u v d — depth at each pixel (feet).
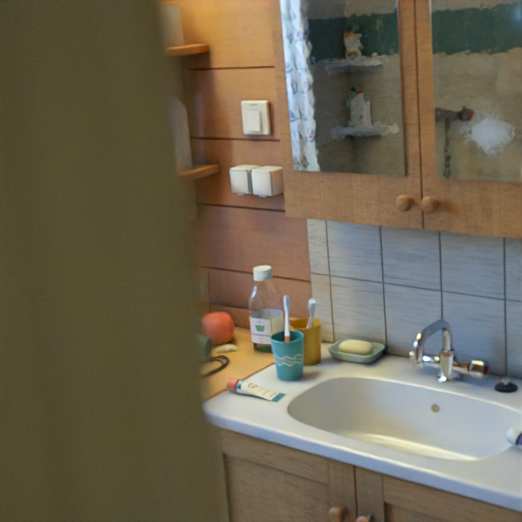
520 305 6.516
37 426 0.537
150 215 0.594
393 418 6.895
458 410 6.555
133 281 0.583
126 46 0.564
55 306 0.538
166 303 0.613
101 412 0.574
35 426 0.536
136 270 0.585
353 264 7.317
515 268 6.469
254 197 7.813
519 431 5.664
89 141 0.545
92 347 0.563
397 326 7.208
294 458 6.210
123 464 0.593
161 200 0.600
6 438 0.521
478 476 5.408
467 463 5.565
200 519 0.661
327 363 7.251
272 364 7.366
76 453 0.562
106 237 0.563
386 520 5.878
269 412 6.479
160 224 0.601
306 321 7.355
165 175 0.600
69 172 0.536
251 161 7.734
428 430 6.729
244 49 7.482
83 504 0.570
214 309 8.360
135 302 0.587
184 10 7.766
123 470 0.593
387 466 5.683
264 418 6.393
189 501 0.650
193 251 0.628
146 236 0.593
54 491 0.551
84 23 0.534
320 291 7.590
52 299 0.536
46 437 0.543
